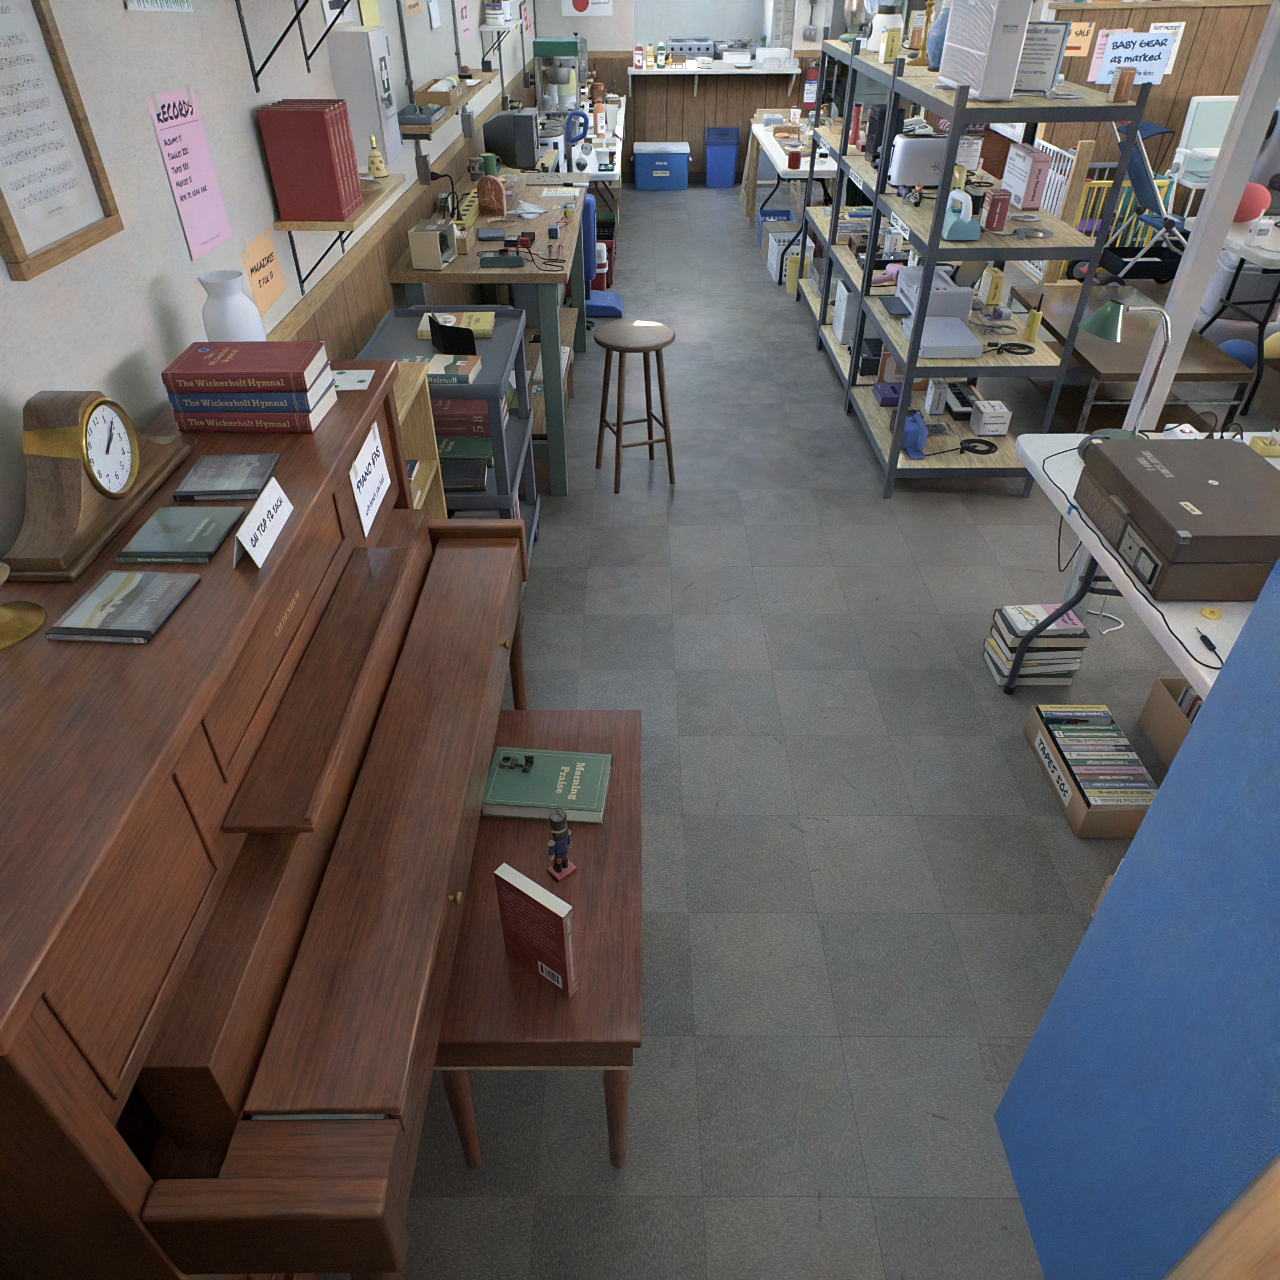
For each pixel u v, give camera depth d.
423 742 1.516
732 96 8.472
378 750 1.501
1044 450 2.446
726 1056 1.872
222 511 1.356
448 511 3.103
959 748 2.593
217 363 1.565
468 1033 1.396
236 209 2.039
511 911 1.412
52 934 0.784
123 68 1.603
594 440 4.240
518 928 1.428
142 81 1.663
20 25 1.328
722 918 2.138
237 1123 1.043
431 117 3.009
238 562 1.258
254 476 1.447
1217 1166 0.320
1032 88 3.207
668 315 5.694
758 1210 1.646
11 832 0.874
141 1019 0.974
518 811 1.734
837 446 4.180
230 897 1.151
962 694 2.781
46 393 1.276
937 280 3.826
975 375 3.461
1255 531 1.783
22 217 1.325
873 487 3.859
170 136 1.755
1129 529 1.951
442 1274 1.570
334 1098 1.047
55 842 0.864
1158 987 0.355
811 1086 1.823
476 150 5.033
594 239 5.452
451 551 2.001
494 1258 1.588
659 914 2.147
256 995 1.096
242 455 1.525
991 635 3.021
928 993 1.985
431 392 2.490
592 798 1.733
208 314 1.695
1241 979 0.307
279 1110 1.040
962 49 3.129
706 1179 1.687
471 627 1.775
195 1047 0.995
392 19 3.342
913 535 3.540
